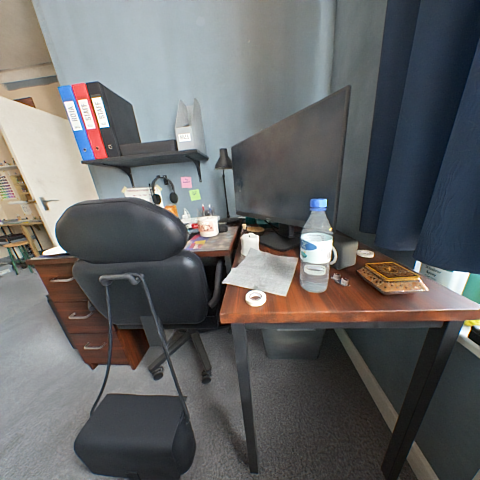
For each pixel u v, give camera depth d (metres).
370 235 0.729
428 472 0.508
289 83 1.011
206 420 0.724
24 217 2.732
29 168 1.738
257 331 1.146
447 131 0.359
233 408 0.756
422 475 0.527
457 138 0.291
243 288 0.429
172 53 1.001
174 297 0.596
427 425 0.517
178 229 0.504
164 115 1.106
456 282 0.417
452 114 0.350
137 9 0.949
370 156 0.548
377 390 0.716
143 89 1.068
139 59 1.020
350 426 0.672
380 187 0.548
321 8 0.901
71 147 2.154
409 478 0.547
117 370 0.964
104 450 0.504
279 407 0.747
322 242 0.345
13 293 1.906
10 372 1.003
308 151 0.471
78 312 0.823
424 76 0.342
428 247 0.354
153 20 0.959
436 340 0.364
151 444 0.496
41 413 0.795
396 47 0.445
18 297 1.814
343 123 0.383
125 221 0.468
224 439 0.665
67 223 0.483
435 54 0.326
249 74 1.010
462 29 0.308
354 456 0.599
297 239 0.723
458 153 0.291
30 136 1.760
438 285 0.380
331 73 0.984
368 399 0.749
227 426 0.701
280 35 0.945
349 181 0.866
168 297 0.597
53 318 1.440
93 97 0.873
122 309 0.638
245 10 0.922
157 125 1.128
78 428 0.732
